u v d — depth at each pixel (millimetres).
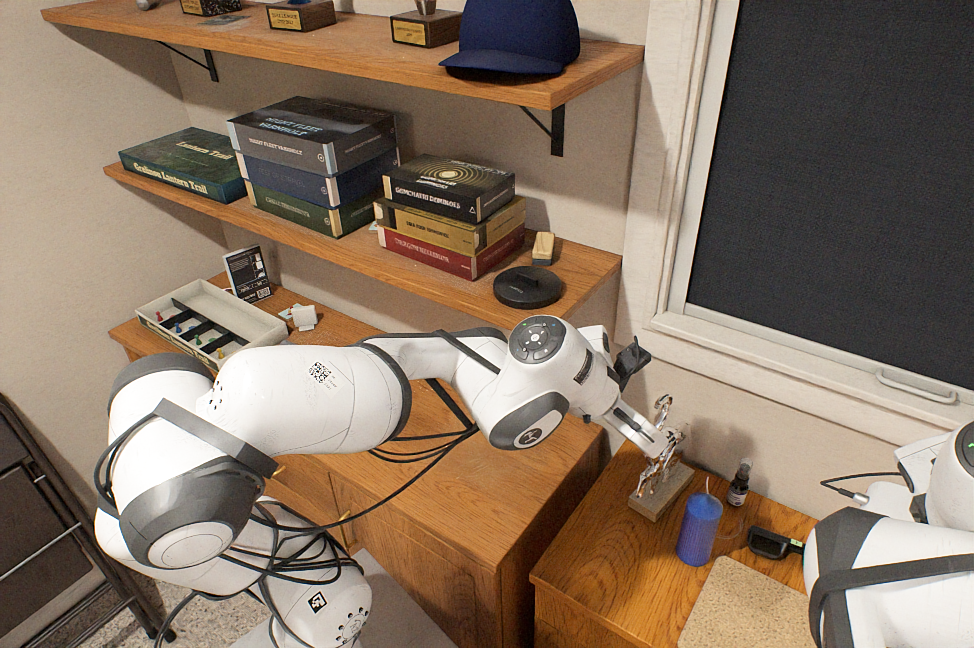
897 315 978
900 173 882
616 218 1148
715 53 933
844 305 1017
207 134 1653
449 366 842
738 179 1016
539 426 789
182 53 1543
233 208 1393
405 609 1172
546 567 1133
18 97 1455
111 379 1857
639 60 957
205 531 545
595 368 807
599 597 1084
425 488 1286
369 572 1236
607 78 890
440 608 1369
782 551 1124
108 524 623
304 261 1818
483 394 802
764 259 1056
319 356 621
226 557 624
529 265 1157
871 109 865
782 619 1039
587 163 1127
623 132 1058
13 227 1529
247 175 1328
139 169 1551
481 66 783
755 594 1075
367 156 1233
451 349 827
